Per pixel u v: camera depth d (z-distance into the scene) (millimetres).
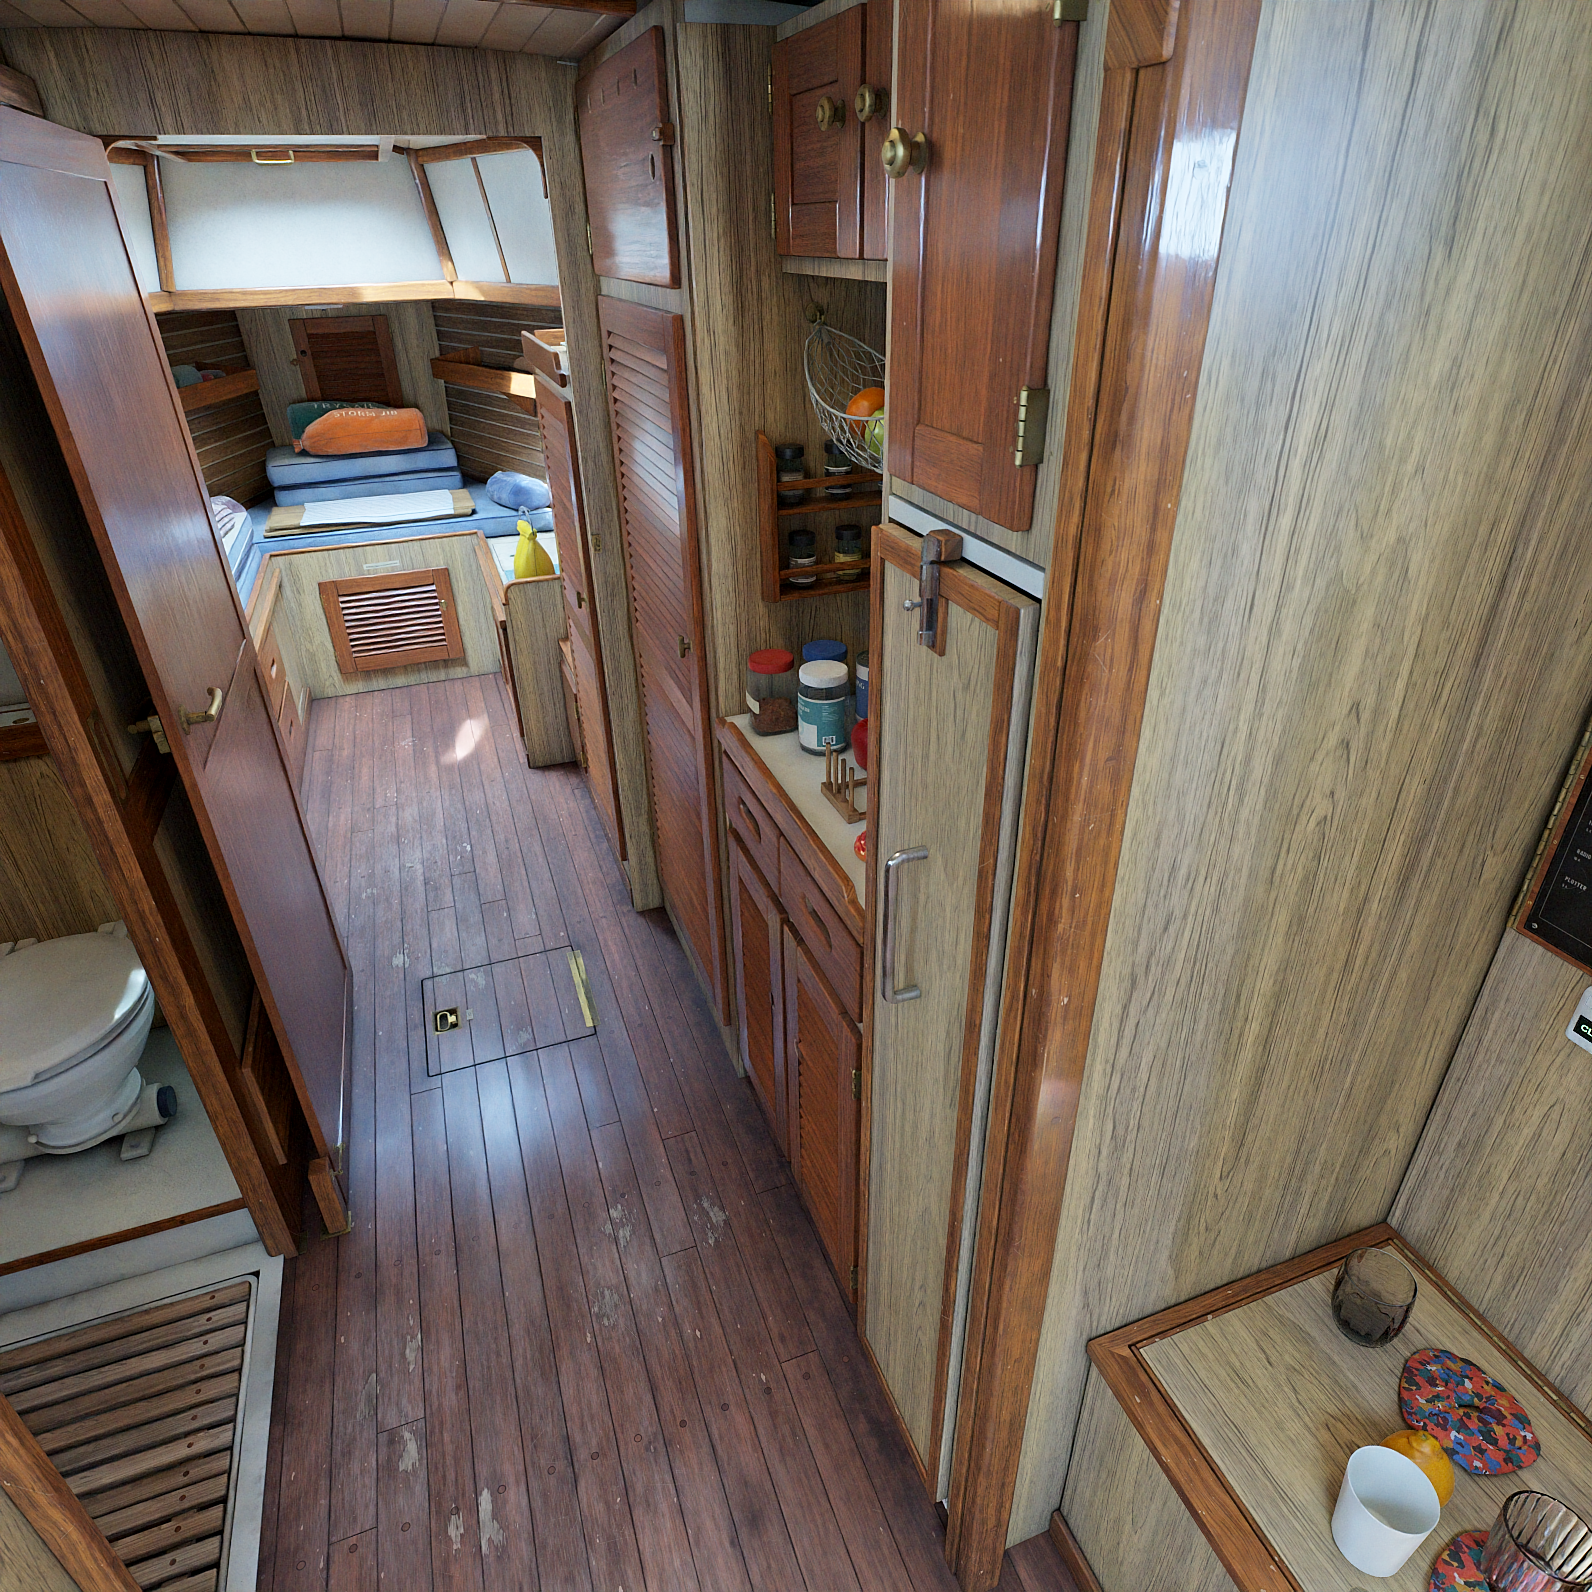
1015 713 793
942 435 813
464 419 4643
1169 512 663
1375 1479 1034
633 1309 1759
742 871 1778
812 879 1404
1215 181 570
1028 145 638
